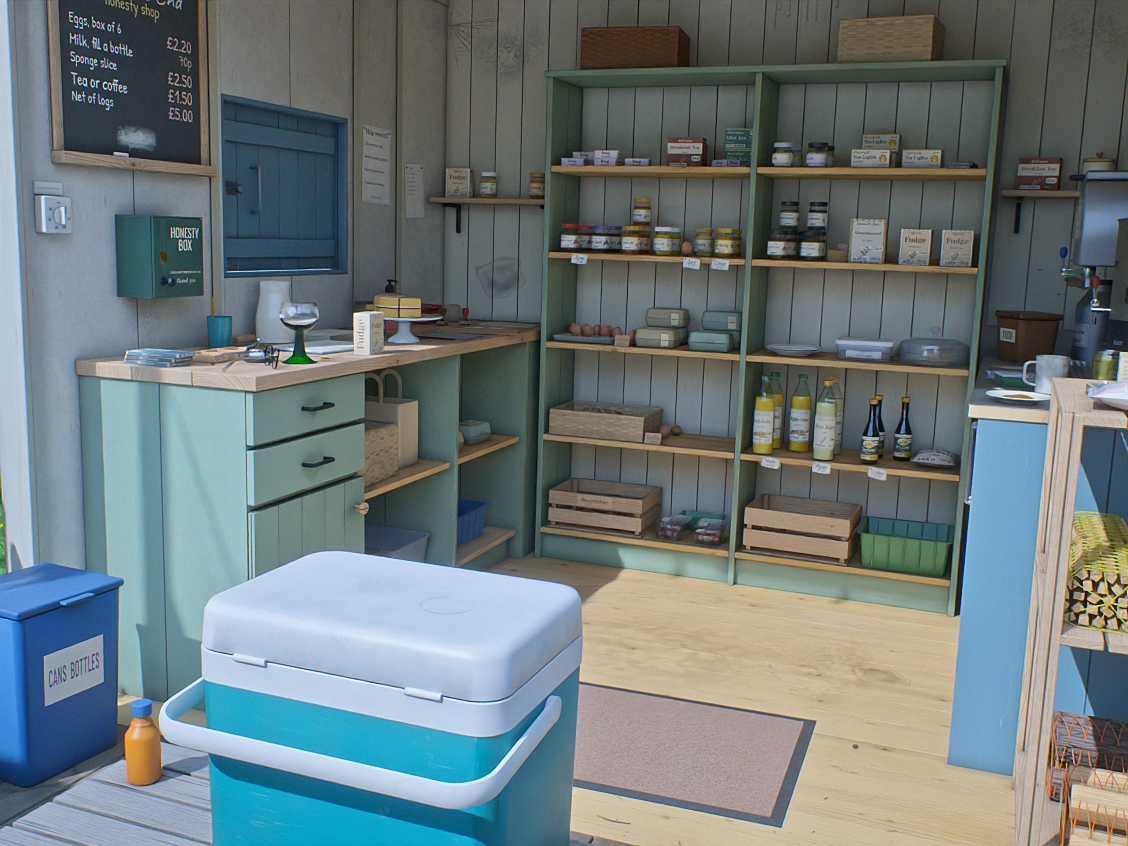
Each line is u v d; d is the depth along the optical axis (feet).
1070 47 12.484
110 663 8.828
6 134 8.866
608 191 14.659
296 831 3.948
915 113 13.158
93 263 9.736
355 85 13.213
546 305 14.096
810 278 13.865
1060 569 6.575
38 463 9.369
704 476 14.718
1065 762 8.033
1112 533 7.675
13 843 4.433
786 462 13.245
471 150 15.304
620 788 8.531
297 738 3.880
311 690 3.820
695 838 7.879
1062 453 6.484
